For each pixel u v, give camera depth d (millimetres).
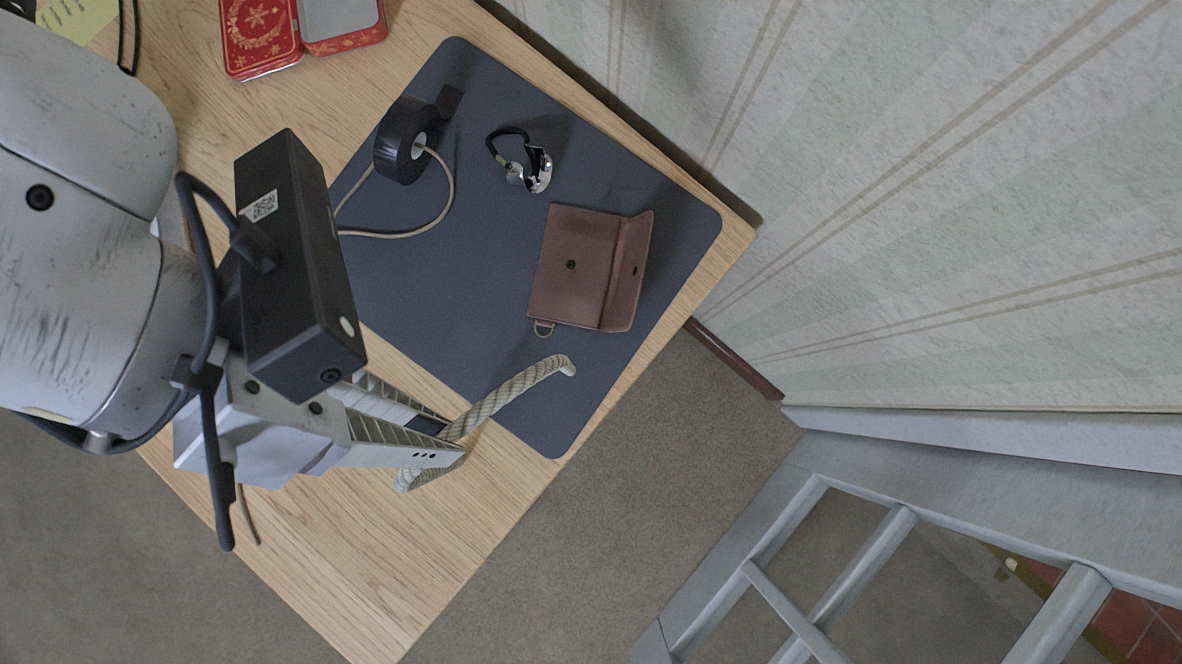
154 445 632
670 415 1381
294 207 225
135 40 666
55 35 180
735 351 1292
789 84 447
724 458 1373
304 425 249
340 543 624
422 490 629
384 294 644
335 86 666
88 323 187
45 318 177
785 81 447
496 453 632
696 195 656
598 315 636
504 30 671
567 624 1342
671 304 646
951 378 652
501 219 651
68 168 173
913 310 593
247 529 625
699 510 1363
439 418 363
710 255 650
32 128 165
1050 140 314
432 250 648
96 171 180
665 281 645
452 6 674
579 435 634
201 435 228
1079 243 358
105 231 190
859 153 455
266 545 623
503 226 650
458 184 654
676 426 1379
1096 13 238
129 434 218
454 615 1343
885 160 439
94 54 187
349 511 627
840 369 900
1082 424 492
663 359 1392
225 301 223
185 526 1357
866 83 388
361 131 661
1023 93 304
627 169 656
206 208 654
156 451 631
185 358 209
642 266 588
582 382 636
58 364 183
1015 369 536
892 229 506
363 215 651
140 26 674
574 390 635
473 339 640
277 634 1337
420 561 623
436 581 621
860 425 1004
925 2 304
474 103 662
